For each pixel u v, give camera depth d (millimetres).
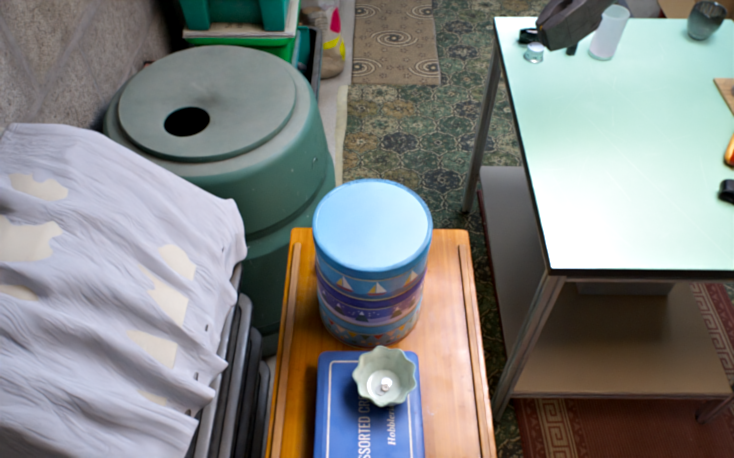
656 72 1489
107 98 1535
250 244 1391
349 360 1087
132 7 1693
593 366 1592
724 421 1723
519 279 1769
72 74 1348
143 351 850
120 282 882
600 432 1699
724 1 2807
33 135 989
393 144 2465
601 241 1144
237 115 1324
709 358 1611
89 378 811
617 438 1688
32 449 744
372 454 980
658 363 1600
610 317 1689
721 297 1996
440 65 2818
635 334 1655
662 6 2680
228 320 1173
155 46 1876
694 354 1618
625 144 1319
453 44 2928
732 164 1262
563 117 1375
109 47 1545
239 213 1309
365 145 2459
